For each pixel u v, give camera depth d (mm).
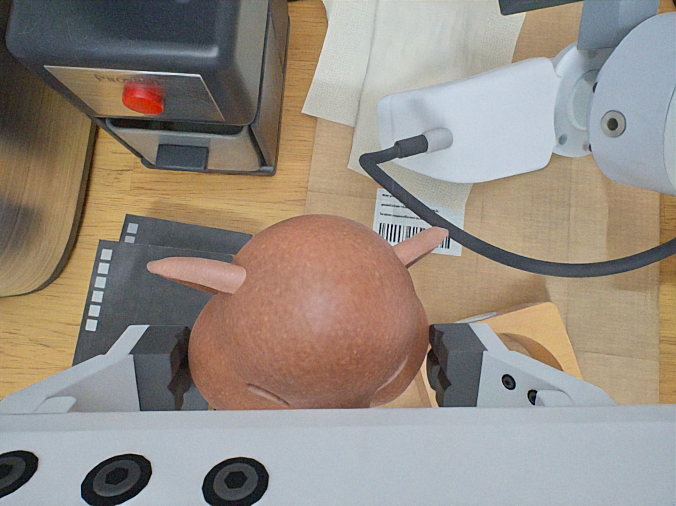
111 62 221
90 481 56
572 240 378
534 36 410
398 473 58
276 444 63
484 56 400
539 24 412
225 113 267
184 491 55
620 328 365
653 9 213
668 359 364
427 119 228
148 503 54
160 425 67
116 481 56
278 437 64
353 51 396
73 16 218
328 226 99
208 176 396
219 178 396
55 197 349
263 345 90
